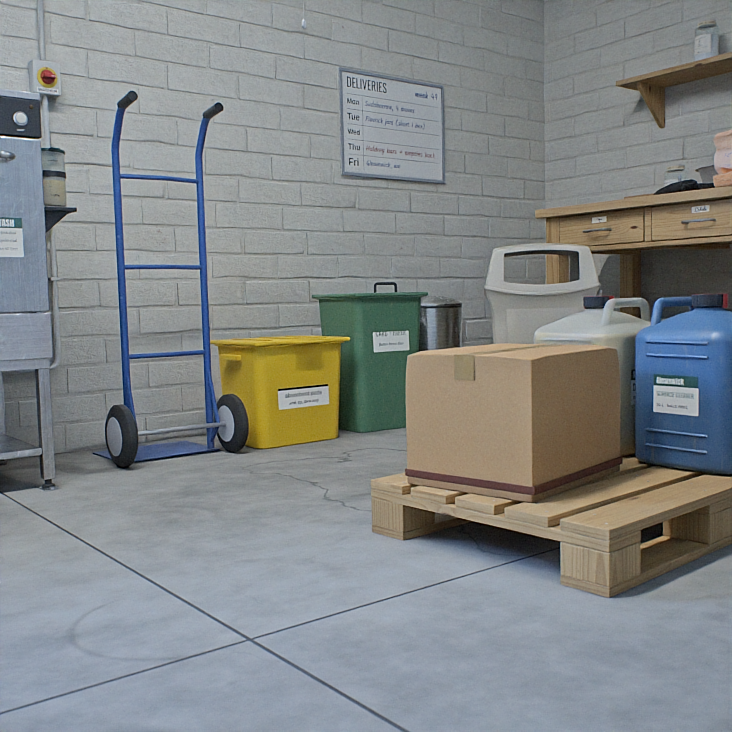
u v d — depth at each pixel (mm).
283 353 3006
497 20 4225
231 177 3380
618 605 1422
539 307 3182
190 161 3266
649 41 3960
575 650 1246
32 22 2892
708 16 3729
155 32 3160
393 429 3387
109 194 3083
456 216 4127
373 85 3767
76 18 2984
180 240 3257
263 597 1499
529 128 4403
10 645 1312
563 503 1636
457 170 4111
